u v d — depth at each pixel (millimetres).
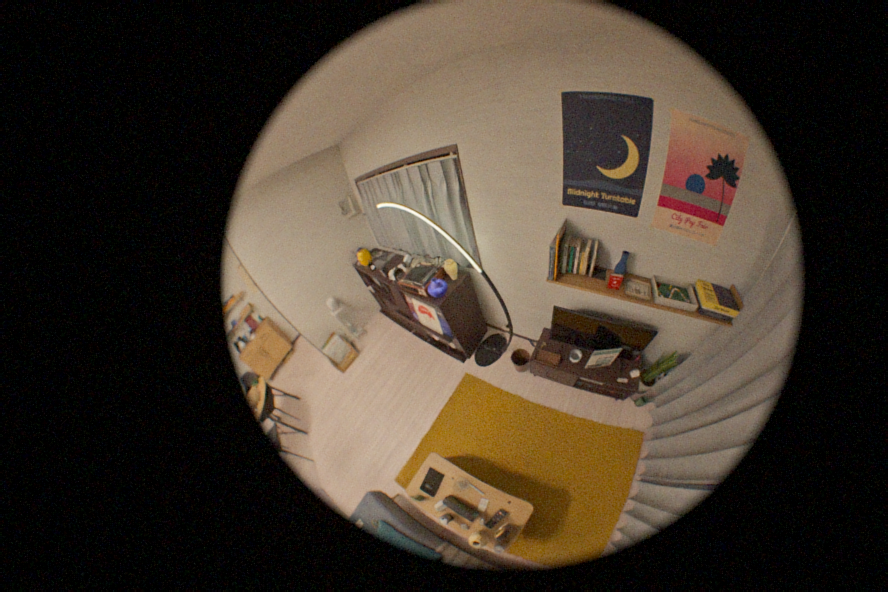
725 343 675
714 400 574
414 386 1664
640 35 240
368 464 951
